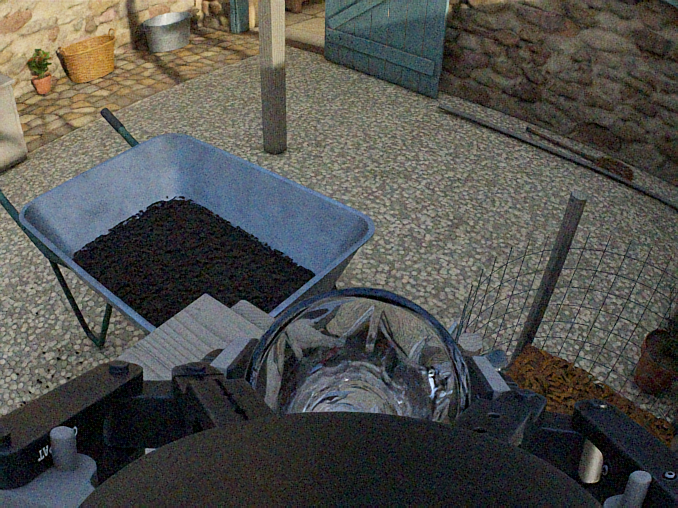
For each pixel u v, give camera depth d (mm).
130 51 4124
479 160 2848
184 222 1690
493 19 3058
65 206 1528
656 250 2312
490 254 2246
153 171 1744
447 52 3379
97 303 1956
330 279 1371
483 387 142
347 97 3399
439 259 2208
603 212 2530
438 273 2141
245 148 2856
